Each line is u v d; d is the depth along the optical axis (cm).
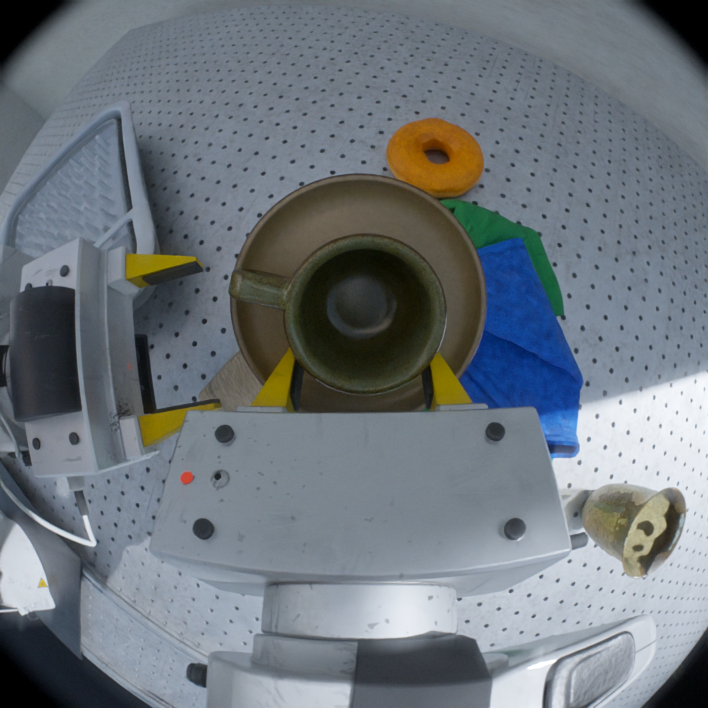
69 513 34.4
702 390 29.2
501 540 7.9
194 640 31.3
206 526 8.3
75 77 84.3
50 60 65.0
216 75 40.0
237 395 33.0
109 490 34.2
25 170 44.2
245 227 35.9
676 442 29.0
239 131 37.8
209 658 6.3
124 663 31.2
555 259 32.7
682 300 30.7
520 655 7.2
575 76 35.3
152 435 15.0
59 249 13.4
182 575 32.4
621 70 33.1
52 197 33.9
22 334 10.9
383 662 5.5
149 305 36.0
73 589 30.6
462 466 9.6
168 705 29.5
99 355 14.8
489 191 34.1
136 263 15.8
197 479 9.5
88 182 32.7
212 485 9.3
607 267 32.1
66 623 30.0
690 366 29.7
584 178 33.4
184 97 40.0
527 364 30.6
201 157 37.8
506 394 29.6
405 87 36.6
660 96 31.5
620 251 32.1
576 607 28.1
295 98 37.7
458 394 14.2
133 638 31.7
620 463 29.8
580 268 32.4
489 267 30.3
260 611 31.3
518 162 34.2
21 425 13.9
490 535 8.0
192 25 44.0
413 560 7.8
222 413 11.2
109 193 33.9
